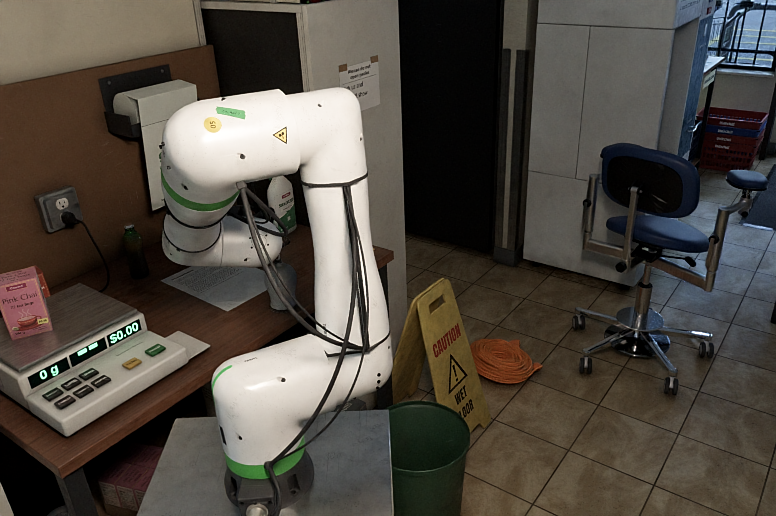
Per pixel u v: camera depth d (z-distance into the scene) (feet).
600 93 10.052
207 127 2.846
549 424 8.322
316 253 3.447
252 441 3.385
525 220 11.720
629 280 10.978
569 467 7.656
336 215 3.286
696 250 8.365
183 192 3.104
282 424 3.410
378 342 3.556
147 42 6.425
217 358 4.993
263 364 3.397
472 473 7.632
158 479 3.823
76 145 5.977
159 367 4.687
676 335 9.428
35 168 5.727
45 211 5.790
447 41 11.283
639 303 9.260
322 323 3.531
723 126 15.754
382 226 7.869
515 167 11.318
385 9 6.933
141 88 6.128
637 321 9.371
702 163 16.748
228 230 4.242
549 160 10.987
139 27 6.319
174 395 4.647
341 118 3.134
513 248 11.994
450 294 7.723
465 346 7.963
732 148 15.836
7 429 4.362
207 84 6.984
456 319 7.817
